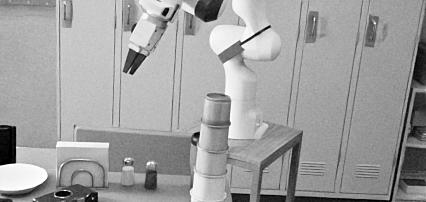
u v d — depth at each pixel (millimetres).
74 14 2930
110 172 1863
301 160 3235
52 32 3332
